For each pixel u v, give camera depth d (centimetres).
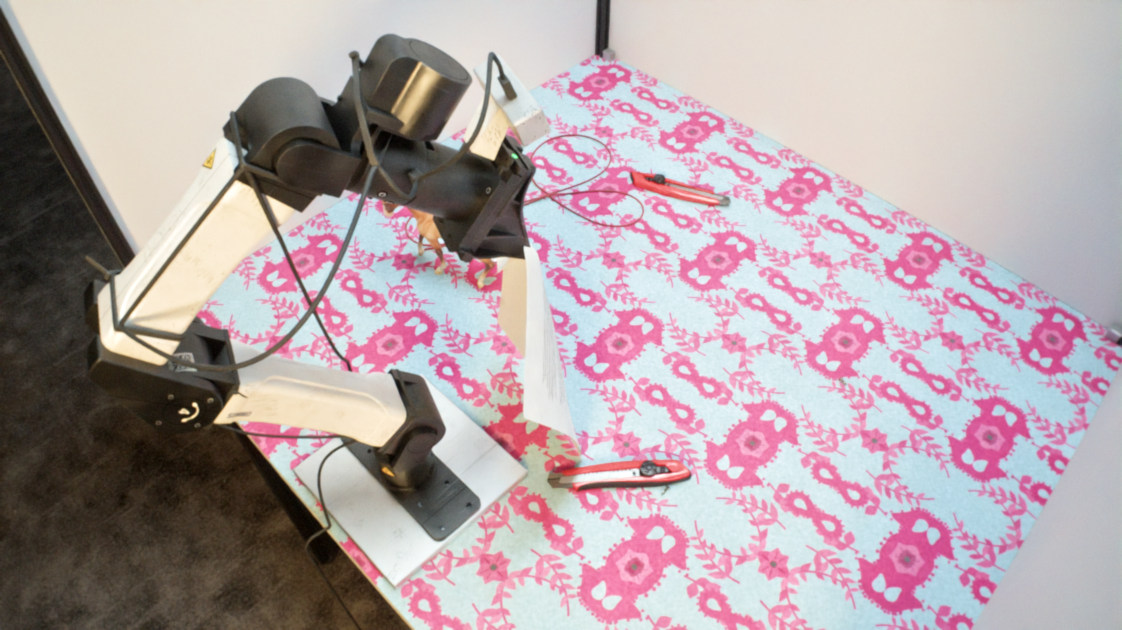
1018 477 90.8
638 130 136.3
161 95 92.6
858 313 108.3
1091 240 100.5
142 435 200.5
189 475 192.7
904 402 98.4
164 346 58.0
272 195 52.4
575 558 85.8
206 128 99.9
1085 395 98.3
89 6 80.1
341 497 89.8
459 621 81.4
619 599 82.7
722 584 83.5
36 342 221.7
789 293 111.0
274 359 70.7
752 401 99.1
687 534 87.4
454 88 53.2
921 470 91.9
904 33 104.9
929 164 113.8
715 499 90.2
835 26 112.5
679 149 132.7
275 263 116.4
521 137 56.6
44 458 195.7
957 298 109.9
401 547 85.7
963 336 105.3
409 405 79.6
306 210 121.1
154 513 185.7
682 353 104.3
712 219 121.2
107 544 180.1
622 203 123.9
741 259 115.5
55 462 194.9
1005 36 94.4
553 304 110.2
